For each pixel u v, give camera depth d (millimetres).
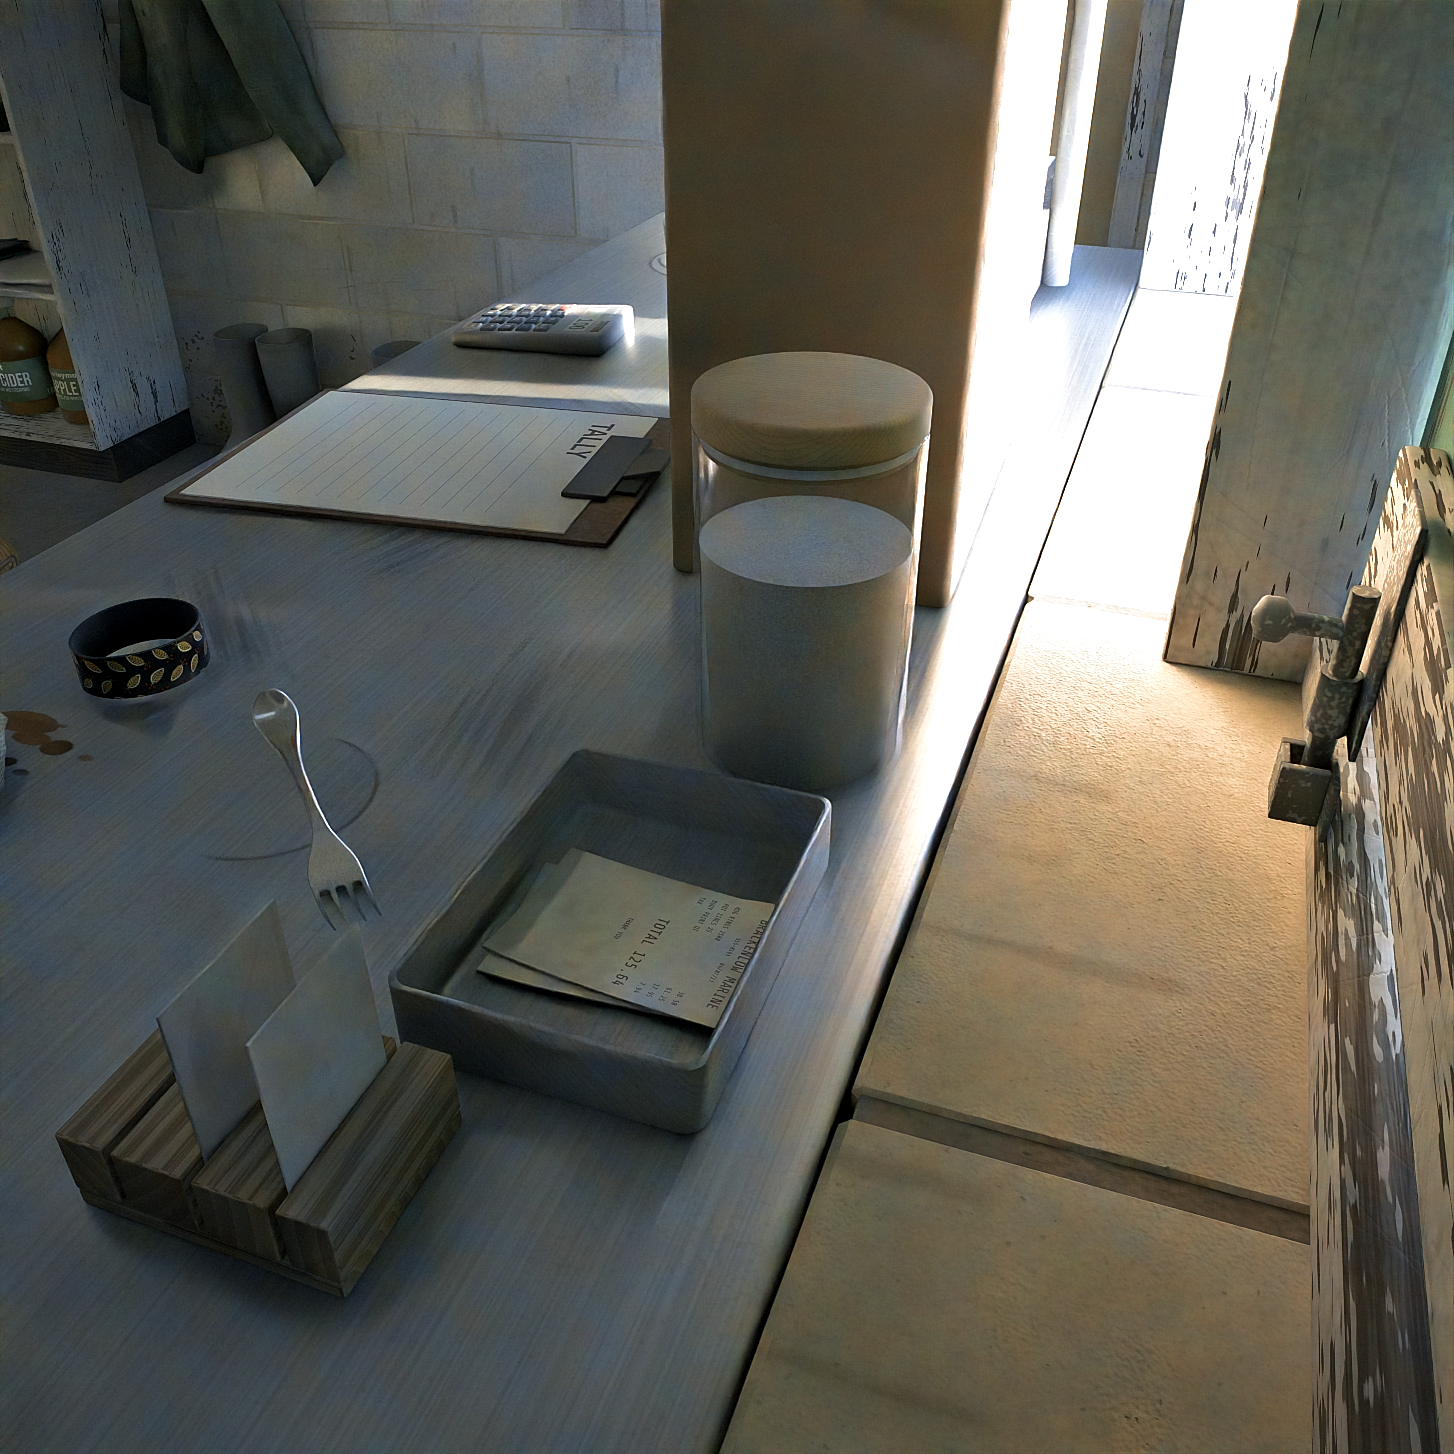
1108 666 702
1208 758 629
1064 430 999
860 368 559
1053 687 685
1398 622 468
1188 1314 386
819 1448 354
